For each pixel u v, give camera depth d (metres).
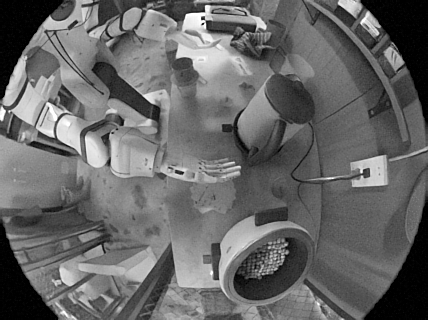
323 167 0.425
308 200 0.391
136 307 0.211
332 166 0.373
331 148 0.374
